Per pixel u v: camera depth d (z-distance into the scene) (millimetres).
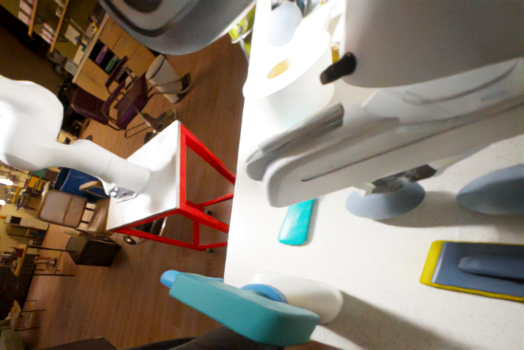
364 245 239
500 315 167
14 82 363
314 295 163
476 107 85
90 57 2865
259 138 390
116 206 738
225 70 1712
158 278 1604
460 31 58
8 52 5210
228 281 354
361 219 247
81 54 3134
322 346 785
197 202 1518
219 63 1803
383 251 226
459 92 89
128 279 1917
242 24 495
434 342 186
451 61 64
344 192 267
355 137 107
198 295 112
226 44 1805
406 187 178
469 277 171
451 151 119
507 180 152
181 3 69
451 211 199
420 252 206
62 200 1763
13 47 5289
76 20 2696
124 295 1892
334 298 169
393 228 225
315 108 312
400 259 215
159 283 1579
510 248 161
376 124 101
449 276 178
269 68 301
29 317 3652
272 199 165
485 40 58
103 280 2287
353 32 74
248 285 145
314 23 345
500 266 150
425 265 196
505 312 165
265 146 122
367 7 65
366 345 216
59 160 473
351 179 142
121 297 1920
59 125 460
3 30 5138
